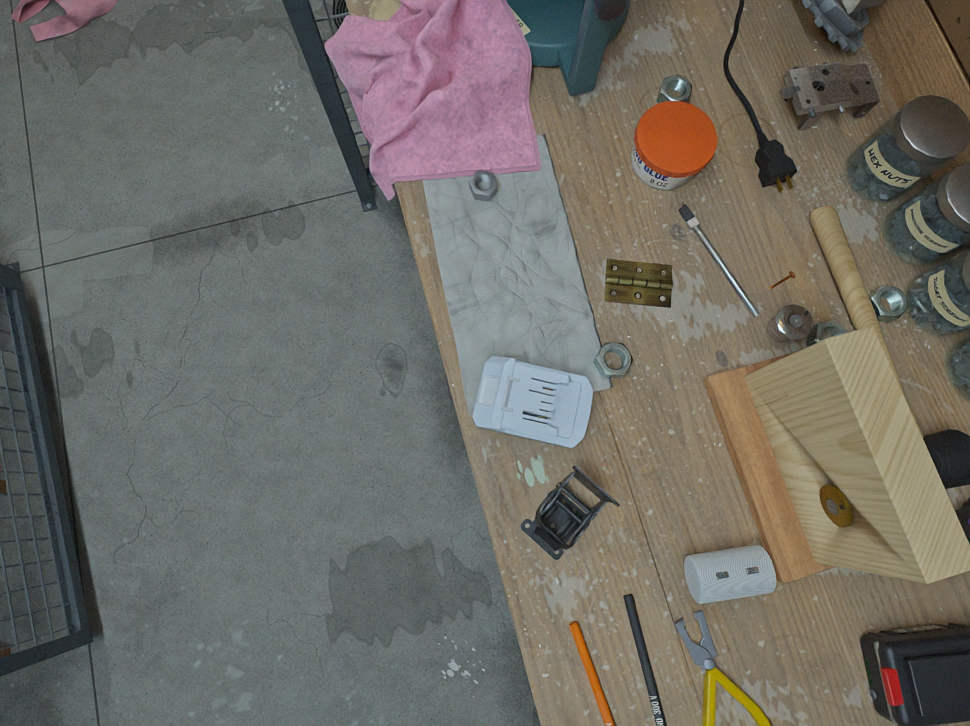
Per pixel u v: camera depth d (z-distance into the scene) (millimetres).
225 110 1766
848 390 502
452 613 1462
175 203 1697
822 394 535
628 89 769
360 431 1559
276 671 1426
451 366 683
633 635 616
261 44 1820
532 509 649
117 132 1745
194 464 1533
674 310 702
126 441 1544
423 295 1646
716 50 785
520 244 716
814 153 752
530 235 719
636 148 697
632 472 659
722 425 662
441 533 1504
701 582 591
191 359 1595
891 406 499
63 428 1549
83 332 1607
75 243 1665
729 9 799
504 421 624
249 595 1464
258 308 1630
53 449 1470
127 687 1414
